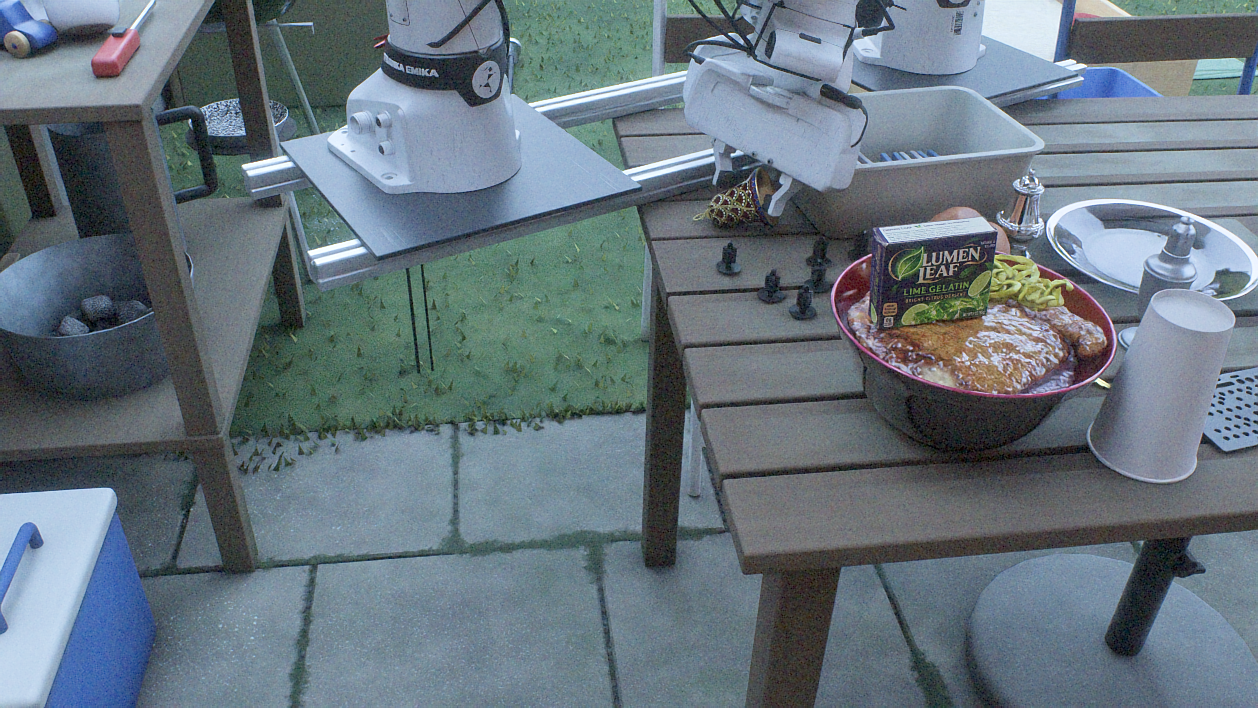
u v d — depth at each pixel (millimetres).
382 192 1111
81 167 1756
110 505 1443
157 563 1717
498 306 2364
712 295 1033
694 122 1123
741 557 767
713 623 1648
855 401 903
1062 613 1593
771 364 943
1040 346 806
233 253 1963
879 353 802
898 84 1397
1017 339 809
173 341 1447
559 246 2586
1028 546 791
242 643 1592
